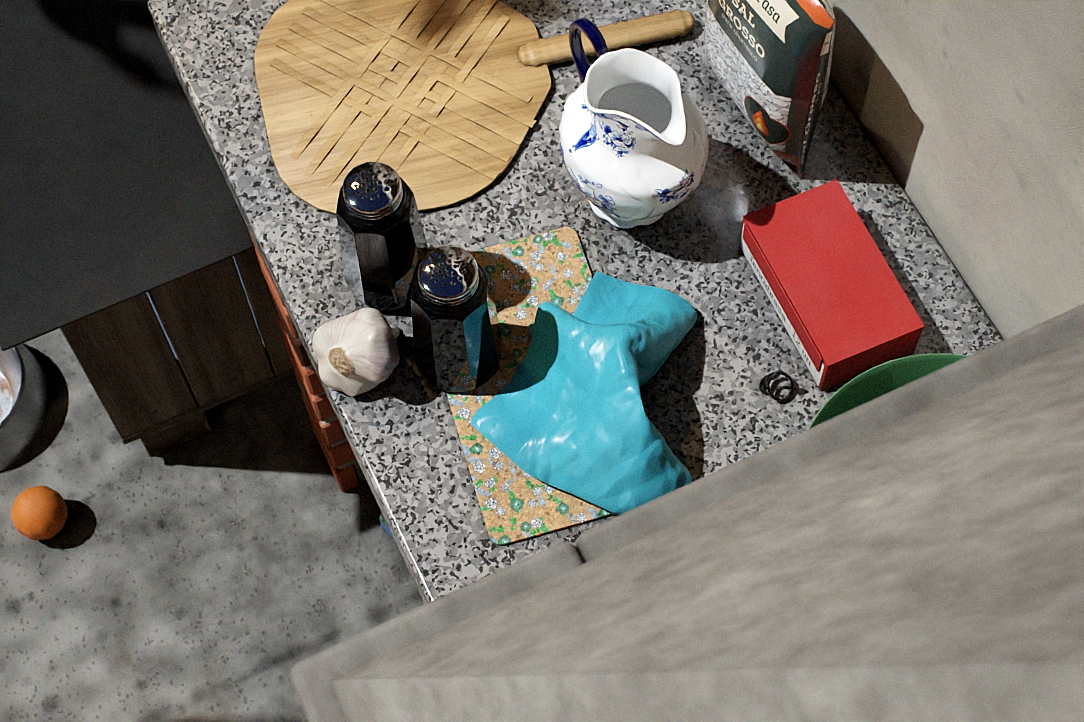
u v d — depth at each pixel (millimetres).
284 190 1367
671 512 531
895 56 1281
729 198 1355
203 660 2087
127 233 1787
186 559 2142
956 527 410
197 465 2194
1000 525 398
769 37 1238
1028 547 376
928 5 1202
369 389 1280
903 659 341
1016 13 1098
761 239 1290
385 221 1218
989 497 423
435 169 1366
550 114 1391
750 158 1369
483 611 517
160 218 1792
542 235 1341
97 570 2138
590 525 1243
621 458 1218
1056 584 347
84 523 2165
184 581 2130
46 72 1762
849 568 413
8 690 2077
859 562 414
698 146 1268
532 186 1363
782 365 1293
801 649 371
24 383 2184
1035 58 1099
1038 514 395
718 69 1350
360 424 1281
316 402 1943
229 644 2095
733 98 1350
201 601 2119
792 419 1274
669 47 1416
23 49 1757
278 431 2212
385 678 488
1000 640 331
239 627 2104
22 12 1755
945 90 1230
